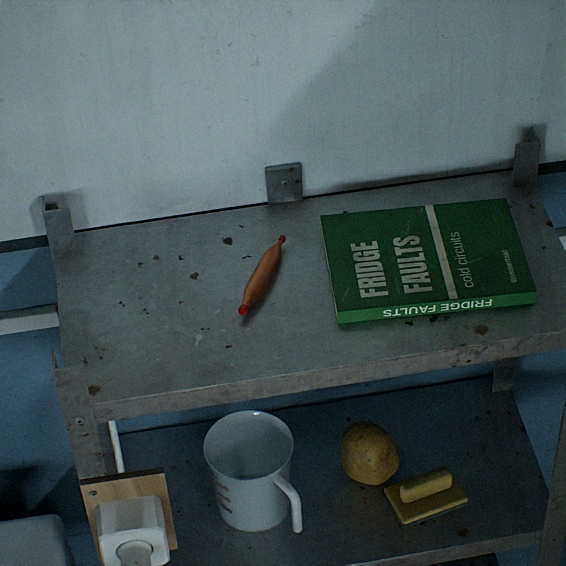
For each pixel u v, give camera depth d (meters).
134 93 1.413
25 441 1.760
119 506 1.423
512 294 1.400
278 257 1.459
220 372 1.361
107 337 1.402
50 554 1.665
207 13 1.361
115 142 1.453
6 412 1.716
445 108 1.499
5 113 1.401
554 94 1.511
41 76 1.378
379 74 1.452
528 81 1.492
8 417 1.723
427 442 1.744
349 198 1.545
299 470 1.720
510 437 1.743
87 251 1.498
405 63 1.447
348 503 1.679
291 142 1.495
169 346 1.390
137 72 1.396
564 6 1.429
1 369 1.660
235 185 1.524
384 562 1.622
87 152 1.456
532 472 1.701
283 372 1.358
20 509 1.856
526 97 1.508
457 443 1.740
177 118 1.446
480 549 1.640
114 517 1.413
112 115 1.428
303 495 1.691
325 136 1.498
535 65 1.478
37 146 1.438
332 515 1.667
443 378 1.817
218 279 1.458
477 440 1.742
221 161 1.497
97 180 1.484
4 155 1.438
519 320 1.396
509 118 1.525
